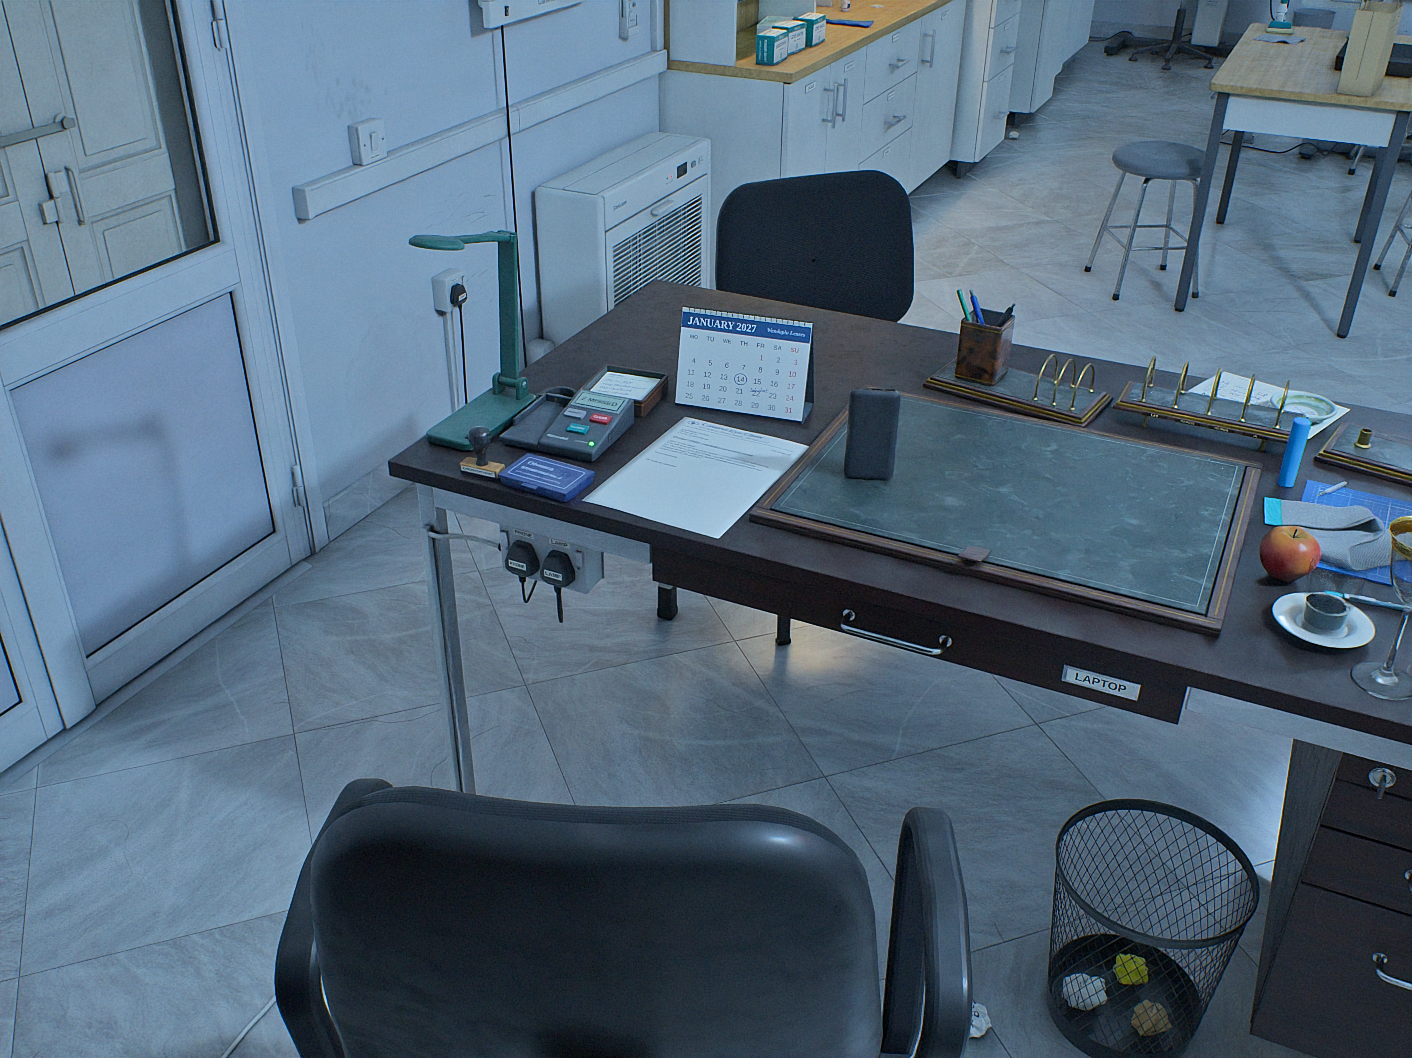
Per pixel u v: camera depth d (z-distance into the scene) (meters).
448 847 0.851
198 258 2.557
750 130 4.050
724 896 0.856
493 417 1.986
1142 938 1.743
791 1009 0.940
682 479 1.857
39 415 2.328
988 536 1.700
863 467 1.816
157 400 2.566
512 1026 0.950
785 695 2.649
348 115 2.872
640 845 0.843
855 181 2.904
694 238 4.190
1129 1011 1.988
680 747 2.509
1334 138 4.020
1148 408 1.990
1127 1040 1.943
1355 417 2.047
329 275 2.937
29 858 2.250
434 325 3.339
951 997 1.156
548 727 2.557
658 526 1.746
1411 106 3.861
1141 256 4.939
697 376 2.038
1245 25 8.239
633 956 0.885
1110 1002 2.002
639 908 0.858
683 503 1.798
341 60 2.813
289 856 2.257
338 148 2.868
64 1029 1.952
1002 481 1.827
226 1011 1.982
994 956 2.083
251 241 2.684
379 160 2.949
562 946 0.882
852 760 2.482
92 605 2.537
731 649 2.781
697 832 0.849
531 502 1.812
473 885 0.860
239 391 2.762
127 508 2.560
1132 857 2.271
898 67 4.684
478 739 2.525
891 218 2.940
